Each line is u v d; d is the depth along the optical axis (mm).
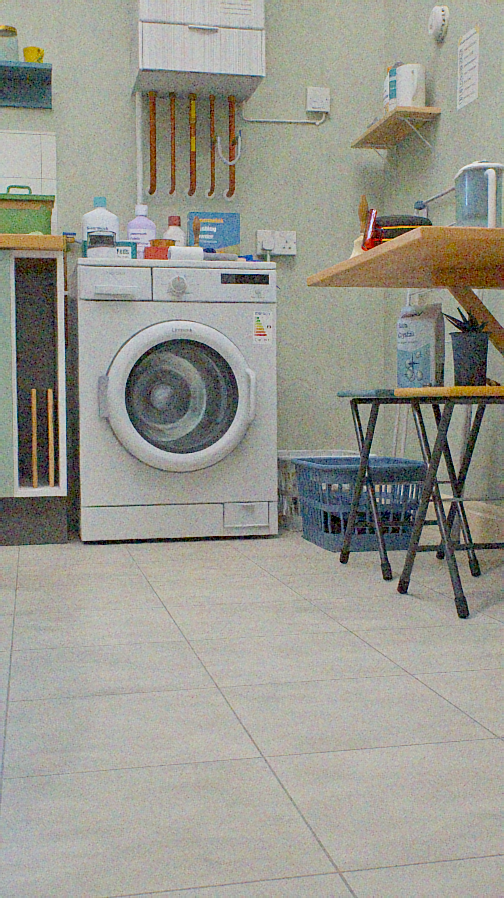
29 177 3510
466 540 2485
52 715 1388
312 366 3761
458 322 2113
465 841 985
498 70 2862
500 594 2227
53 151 3524
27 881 909
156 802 1085
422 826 1020
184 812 1058
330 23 3720
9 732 1318
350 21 3736
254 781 1142
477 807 1066
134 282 3010
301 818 1041
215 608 2096
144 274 3015
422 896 877
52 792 1115
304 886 896
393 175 3690
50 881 909
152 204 3611
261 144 3685
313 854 958
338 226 3759
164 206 3621
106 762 1206
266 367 3110
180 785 1132
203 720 1361
